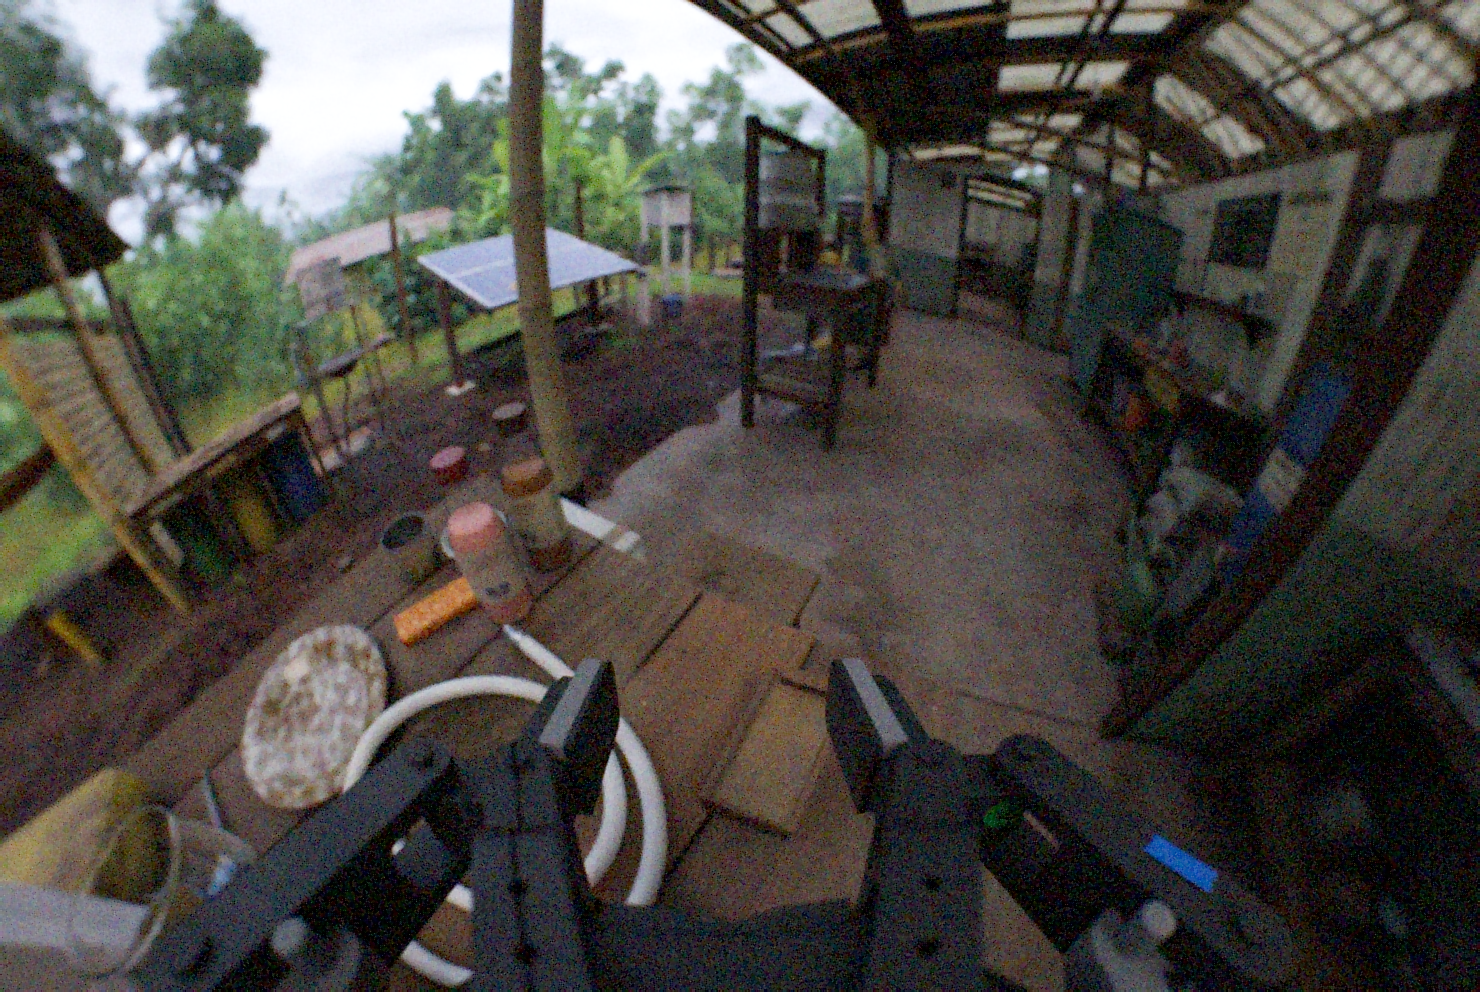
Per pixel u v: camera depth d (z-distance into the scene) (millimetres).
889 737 66
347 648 305
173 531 751
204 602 883
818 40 1813
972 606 1288
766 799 230
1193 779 510
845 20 1748
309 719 230
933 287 4960
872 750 65
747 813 218
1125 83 1726
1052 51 1683
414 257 4159
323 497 1642
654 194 4229
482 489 588
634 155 20664
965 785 52
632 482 1889
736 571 889
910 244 4810
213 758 142
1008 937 397
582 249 3315
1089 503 1749
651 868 198
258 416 1233
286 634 304
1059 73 1975
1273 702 374
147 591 669
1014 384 3161
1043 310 4256
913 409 2576
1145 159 1824
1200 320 1439
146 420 917
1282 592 337
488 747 274
